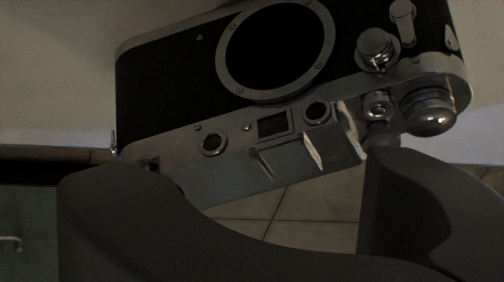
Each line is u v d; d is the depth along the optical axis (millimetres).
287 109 332
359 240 274
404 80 321
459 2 381
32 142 431
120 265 185
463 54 409
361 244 269
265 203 1990
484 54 410
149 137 350
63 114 416
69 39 376
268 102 336
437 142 464
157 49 370
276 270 183
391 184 237
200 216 202
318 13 346
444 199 216
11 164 1767
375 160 251
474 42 403
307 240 2143
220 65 350
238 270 183
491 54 411
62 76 395
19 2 357
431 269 187
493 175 1985
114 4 362
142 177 230
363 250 265
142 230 196
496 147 473
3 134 424
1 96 402
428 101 322
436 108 321
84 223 203
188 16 372
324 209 2035
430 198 220
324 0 352
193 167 338
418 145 464
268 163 340
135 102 361
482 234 201
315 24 358
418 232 227
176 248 189
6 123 418
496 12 388
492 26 395
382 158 249
